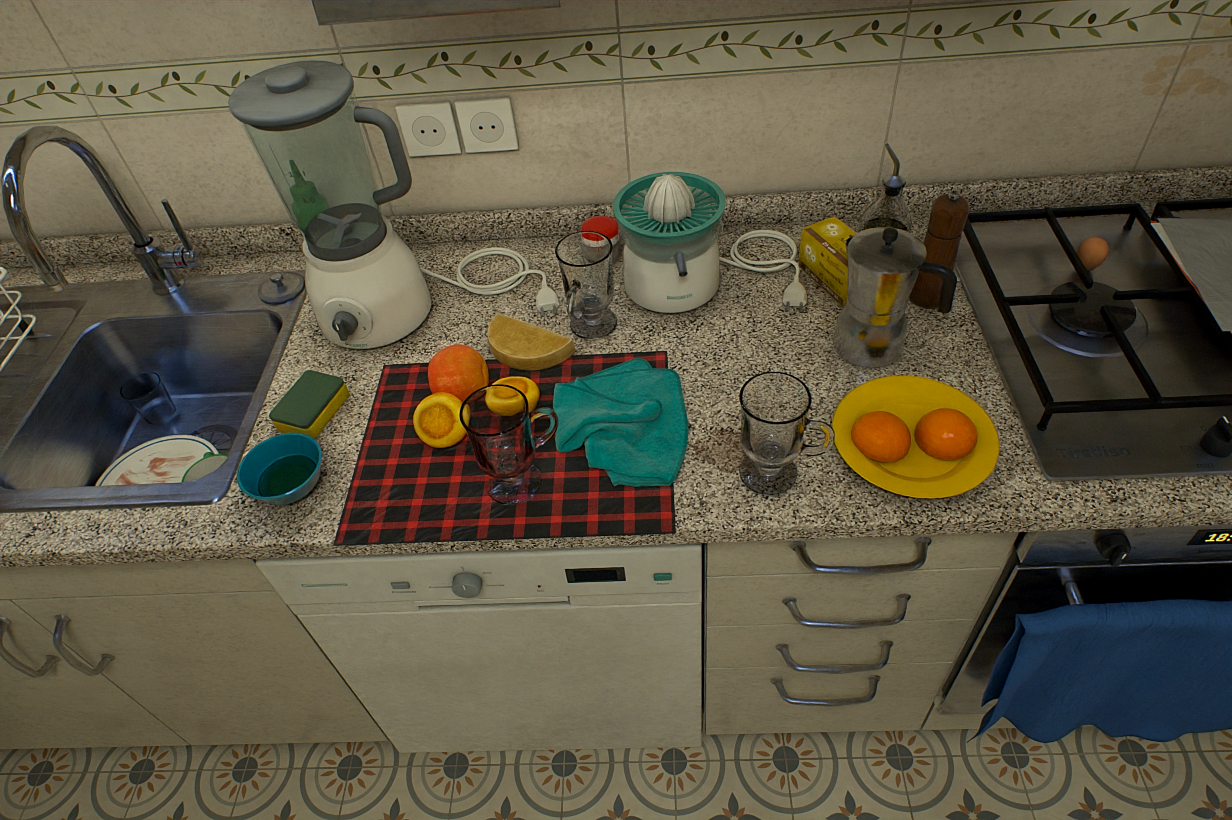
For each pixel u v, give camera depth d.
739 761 1.670
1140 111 1.239
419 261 1.376
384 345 1.227
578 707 1.453
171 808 1.694
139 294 1.370
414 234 1.394
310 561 1.098
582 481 1.041
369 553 1.024
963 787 1.606
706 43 1.169
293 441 1.077
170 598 1.192
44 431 1.225
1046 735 1.292
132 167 1.324
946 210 1.090
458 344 1.117
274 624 1.248
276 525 1.032
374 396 1.172
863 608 1.198
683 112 1.246
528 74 1.204
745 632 1.255
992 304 1.193
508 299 1.293
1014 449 1.024
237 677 1.388
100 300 1.368
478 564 1.096
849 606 1.194
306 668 1.361
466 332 1.248
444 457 1.085
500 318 1.222
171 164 1.319
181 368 1.406
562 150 1.295
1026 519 0.959
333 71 1.035
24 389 1.244
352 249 1.135
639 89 1.220
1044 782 1.600
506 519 1.011
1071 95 1.222
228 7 1.137
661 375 1.148
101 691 1.435
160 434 1.391
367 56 1.187
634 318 1.240
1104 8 1.129
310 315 1.304
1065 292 1.160
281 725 1.543
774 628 1.245
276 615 1.227
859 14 1.138
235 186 1.348
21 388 1.246
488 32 1.160
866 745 1.672
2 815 1.710
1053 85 1.211
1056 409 1.003
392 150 1.055
